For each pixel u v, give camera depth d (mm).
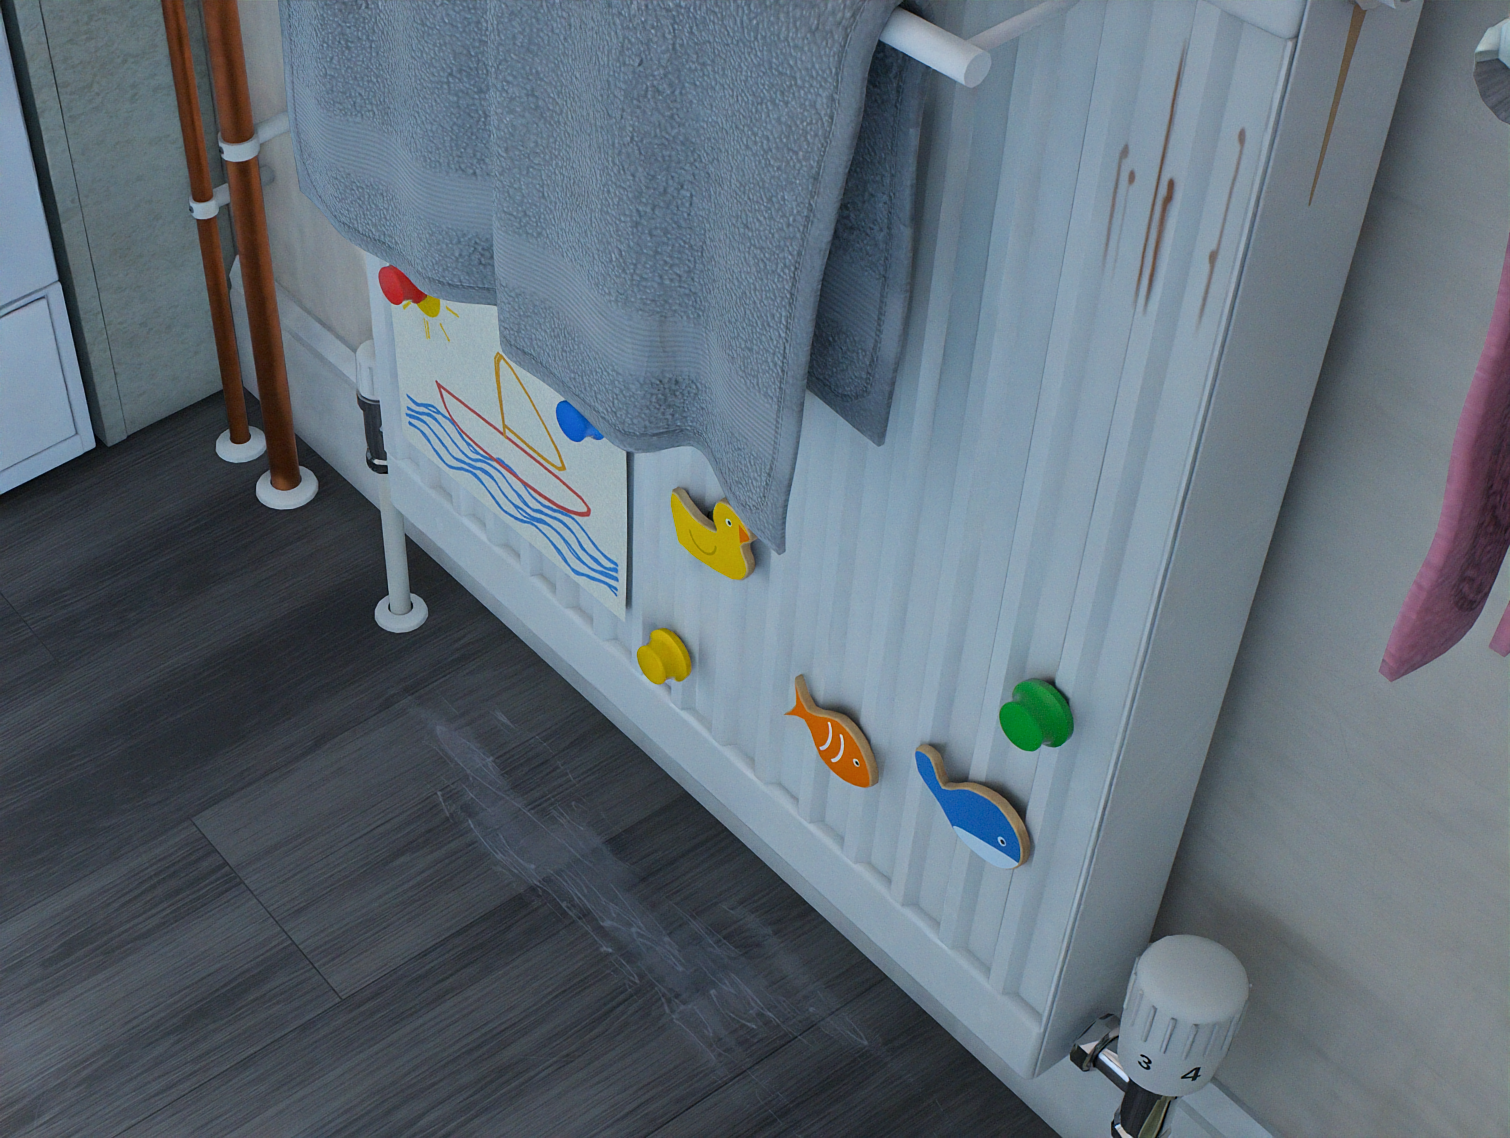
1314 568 830
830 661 998
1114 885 920
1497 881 818
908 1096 1189
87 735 1460
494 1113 1217
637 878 1318
